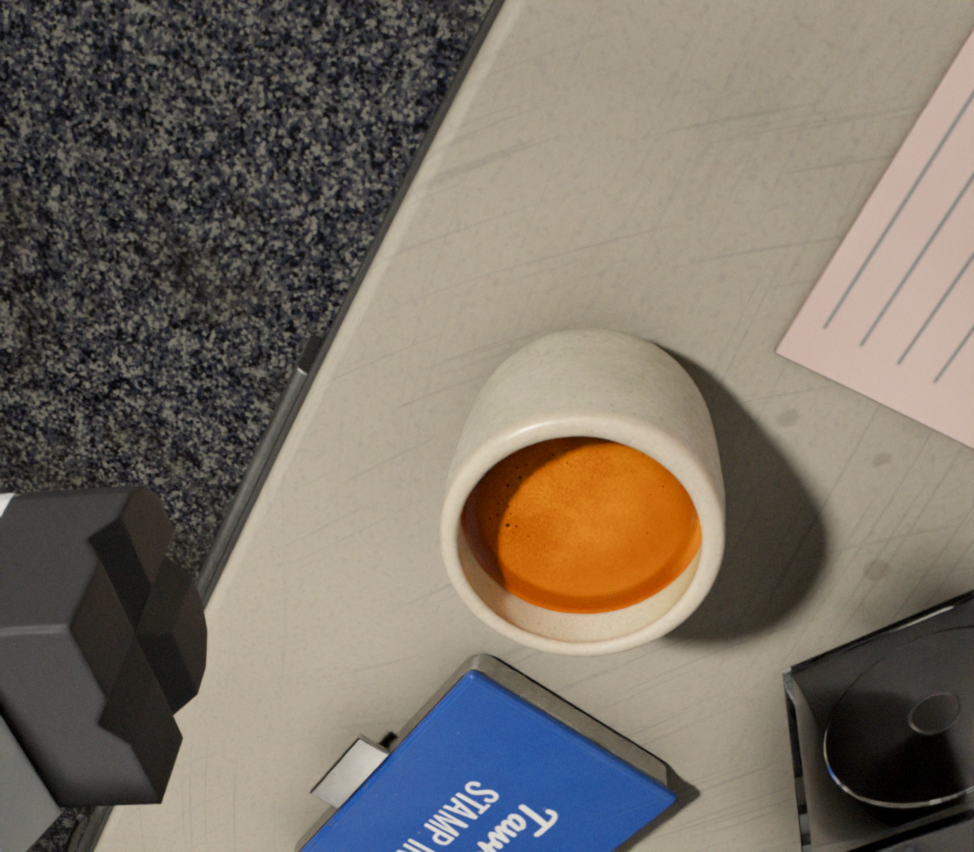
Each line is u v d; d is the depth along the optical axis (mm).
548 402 225
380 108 896
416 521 308
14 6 862
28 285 1039
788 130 227
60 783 85
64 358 1090
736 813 373
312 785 388
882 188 231
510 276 257
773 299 253
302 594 331
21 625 73
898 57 214
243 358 1071
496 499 251
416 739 345
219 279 1017
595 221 246
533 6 216
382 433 291
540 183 242
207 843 417
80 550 76
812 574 305
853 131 225
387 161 926
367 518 310
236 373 1083
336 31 856
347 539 315
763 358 264
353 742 352
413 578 322
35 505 81
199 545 1235
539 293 259
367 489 303
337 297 1017
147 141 933
